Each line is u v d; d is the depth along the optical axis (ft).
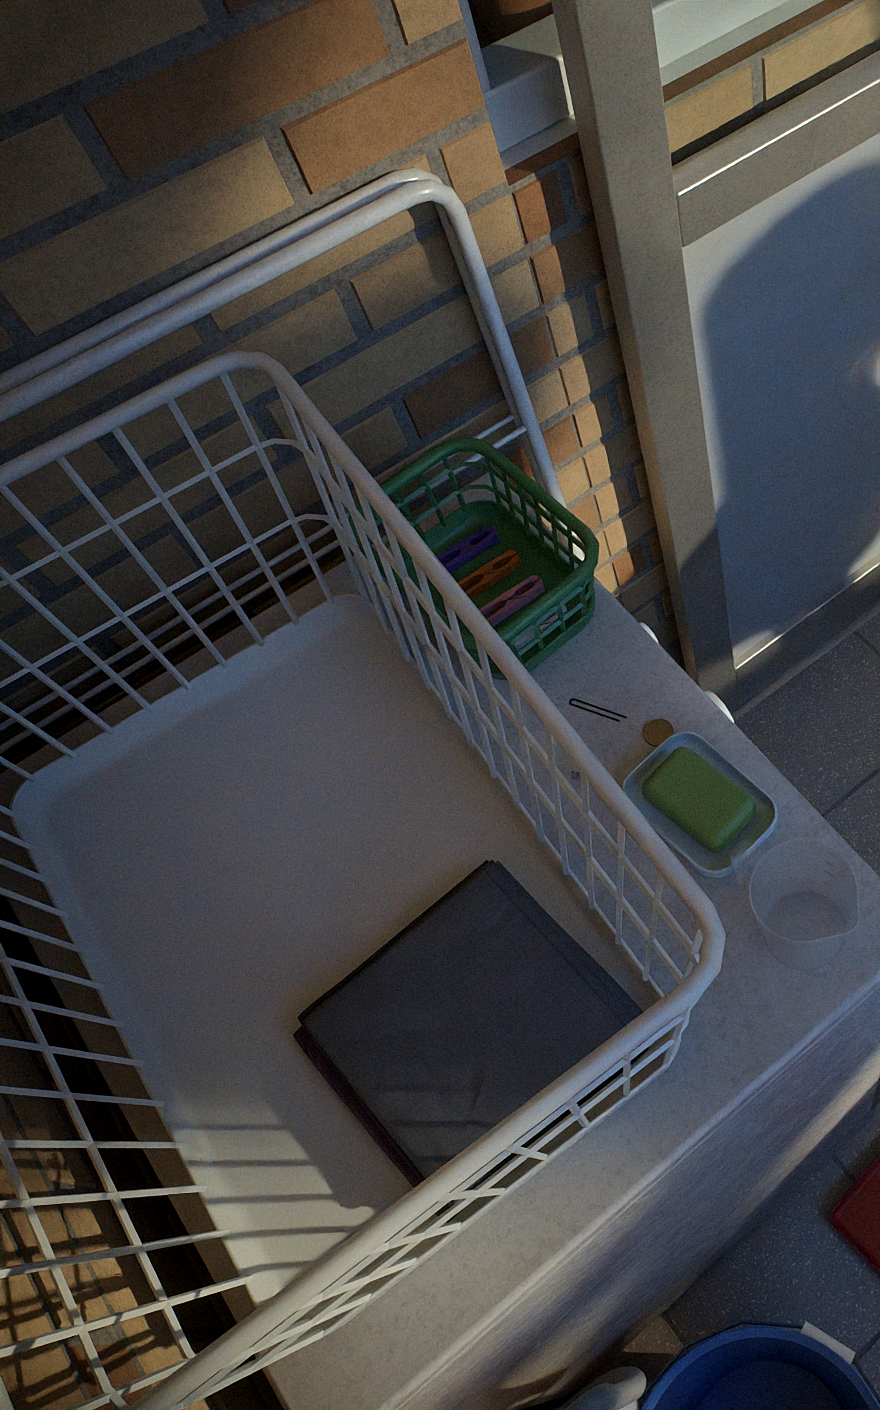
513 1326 2.614
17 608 3.097
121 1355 2.220
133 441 2.988
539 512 3.111
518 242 3.373
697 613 5.197
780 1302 4.868
